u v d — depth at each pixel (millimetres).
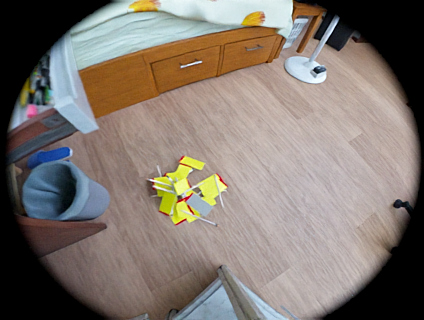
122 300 635
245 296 363
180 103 1059
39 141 223
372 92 1267
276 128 1032
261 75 1214
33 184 576
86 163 865
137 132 958
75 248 701
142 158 898
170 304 647
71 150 883
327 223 825
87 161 870
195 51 901
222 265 704
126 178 850
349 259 757
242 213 821
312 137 1026
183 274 700
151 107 1033
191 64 922
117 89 878
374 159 999
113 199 805
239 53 1057
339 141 1031
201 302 551
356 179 934
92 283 650
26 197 537
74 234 589
